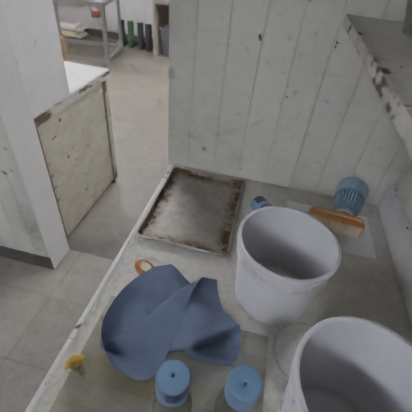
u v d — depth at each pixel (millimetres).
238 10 771
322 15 739
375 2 703
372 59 445
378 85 397
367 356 491
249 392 443
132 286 679
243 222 639
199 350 591
